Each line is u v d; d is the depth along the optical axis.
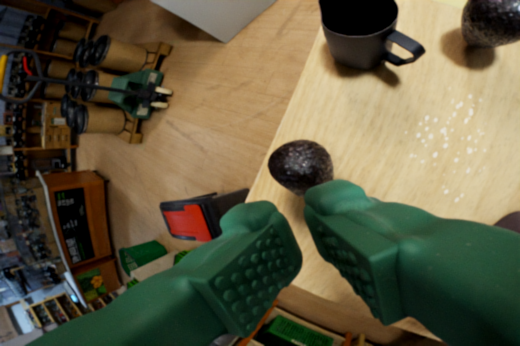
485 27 0.094
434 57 0.173
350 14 0.175
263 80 1.222
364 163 0.230
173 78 1.614
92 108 1.497
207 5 0.932
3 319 1.496
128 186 2.116
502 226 0.136
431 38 0.169
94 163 2.604
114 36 2.218
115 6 2.227
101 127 1.593
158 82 1.634
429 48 0.173
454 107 0.171
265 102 1.231
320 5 0.150
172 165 1.687
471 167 0.167
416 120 0.195
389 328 0.894
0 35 1.803
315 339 0.982
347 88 0.230
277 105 1.196
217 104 1.406
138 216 2.088
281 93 1.176
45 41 2.212
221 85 1.377
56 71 2.362
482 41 0.111
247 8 1.080
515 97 0.131
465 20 0.110
